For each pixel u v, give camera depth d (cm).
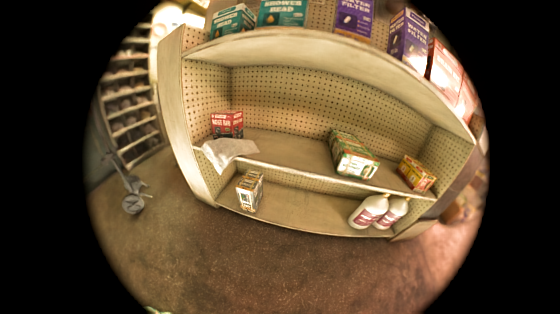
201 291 22.8
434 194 28.0
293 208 64.7
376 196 45.8
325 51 19.4
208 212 60.0
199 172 45.9
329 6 18.2
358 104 42.4
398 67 12.2
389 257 41.0
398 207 42.0
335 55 20.1
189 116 32.1
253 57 29.9
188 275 26.5
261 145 43.0
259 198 61.1
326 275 38.7
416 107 28.2
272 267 41.5
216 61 30.0
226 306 20.8
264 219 56.1
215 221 56.4
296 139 52.9
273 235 56.7
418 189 28.4
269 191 73.6
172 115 30.9
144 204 44.5
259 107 53.3
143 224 33.9
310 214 62.2
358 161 29.4
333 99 44.3
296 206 66.1
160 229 38.2
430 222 32.1
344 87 40.0
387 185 31.3
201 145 37.6
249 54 26.7
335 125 50.7
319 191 76.5
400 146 45.9
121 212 27.7
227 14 14.4
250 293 28.9
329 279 36.7
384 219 48.2
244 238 52.2
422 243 40.8
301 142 50.6
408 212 43.1
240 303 23.8
